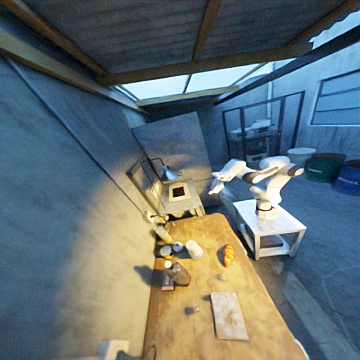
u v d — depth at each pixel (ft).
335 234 4.467
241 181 9.147
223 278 2.160
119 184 2.508
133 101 6.675
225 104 9.870
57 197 1.381
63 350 1.006
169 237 3.086
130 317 1.696
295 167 2.582
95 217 1.752
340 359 2.430
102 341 1.284
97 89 2.932
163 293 2.200
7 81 1.334
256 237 3.350
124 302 1.693
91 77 3.168
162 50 2.757
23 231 1.038
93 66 2.777
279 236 4.487
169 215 5.224
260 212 3.631
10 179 1.079
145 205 3.407
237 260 2.404
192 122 4.492
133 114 5.702
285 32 2.790
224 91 6.480
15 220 1.018
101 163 2.219
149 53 2.803
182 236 3.211
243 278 2.130
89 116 2.485
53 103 1.787
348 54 5.142
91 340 1.201
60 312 1.070
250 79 9.001
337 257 3.864
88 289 1.337
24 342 0.850
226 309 1.821
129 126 4.561
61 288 1.133
